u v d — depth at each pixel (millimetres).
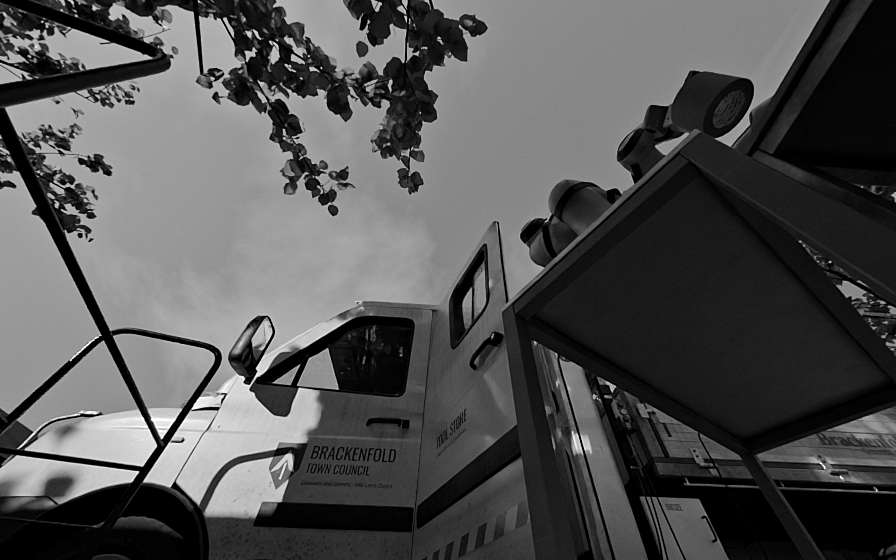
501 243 1873
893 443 1855
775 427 975
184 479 1518
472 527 1072
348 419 1795
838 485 1837
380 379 3151
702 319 701
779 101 511
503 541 923
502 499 982
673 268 618
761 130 537
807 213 314
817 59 468
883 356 719
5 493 1468
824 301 622
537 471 438
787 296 658
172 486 1668
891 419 1974
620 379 783
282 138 2699
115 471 1527
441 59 2347
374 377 3125
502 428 1091
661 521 1537
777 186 348
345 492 1523
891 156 560
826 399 881
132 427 1690
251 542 1370
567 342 722
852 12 429
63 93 598
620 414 1835
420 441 1727
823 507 2049
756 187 366
